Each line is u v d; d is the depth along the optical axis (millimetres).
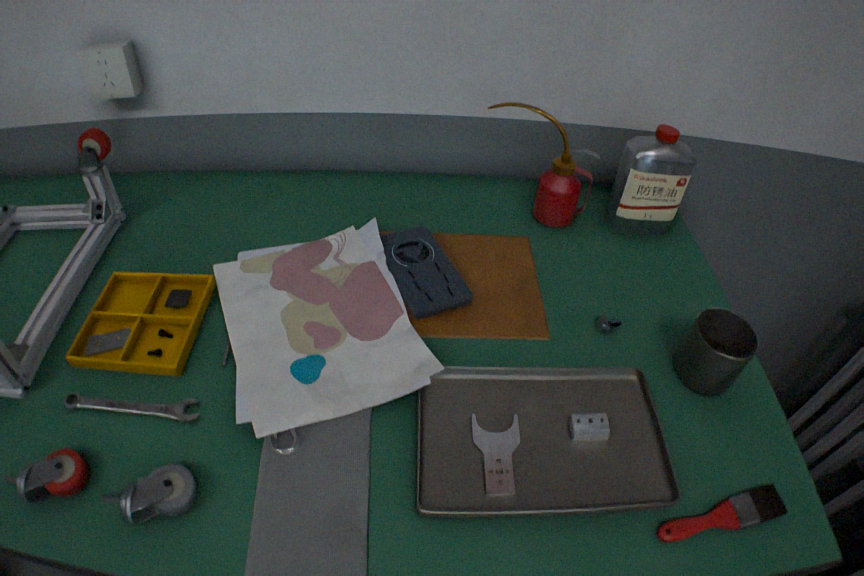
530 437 507
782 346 1230
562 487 466
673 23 673
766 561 402
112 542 399
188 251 701
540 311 642
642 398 542
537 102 779
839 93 722
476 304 647
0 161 832
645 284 686
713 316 562
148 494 410
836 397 1441
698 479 472
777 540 416
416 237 698
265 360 557
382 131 820
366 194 816
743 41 680
